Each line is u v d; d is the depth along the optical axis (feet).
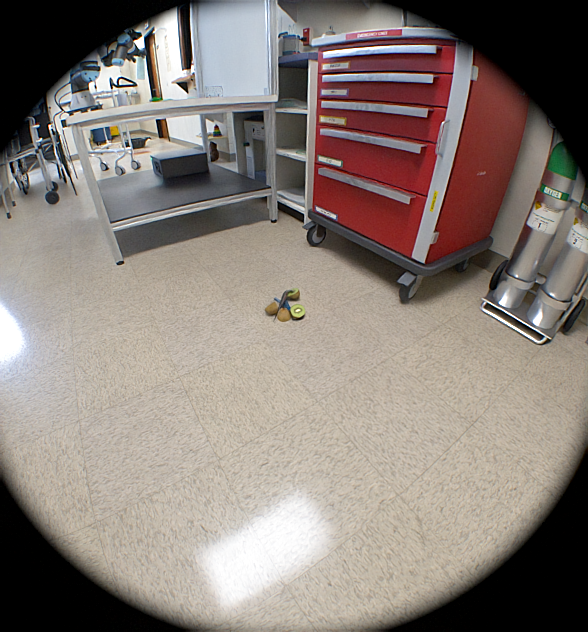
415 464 2.157
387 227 3.595
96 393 2.680
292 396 2.676
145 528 1.798
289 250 5.022
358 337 3.293
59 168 9.137
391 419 2.478
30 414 2.449
